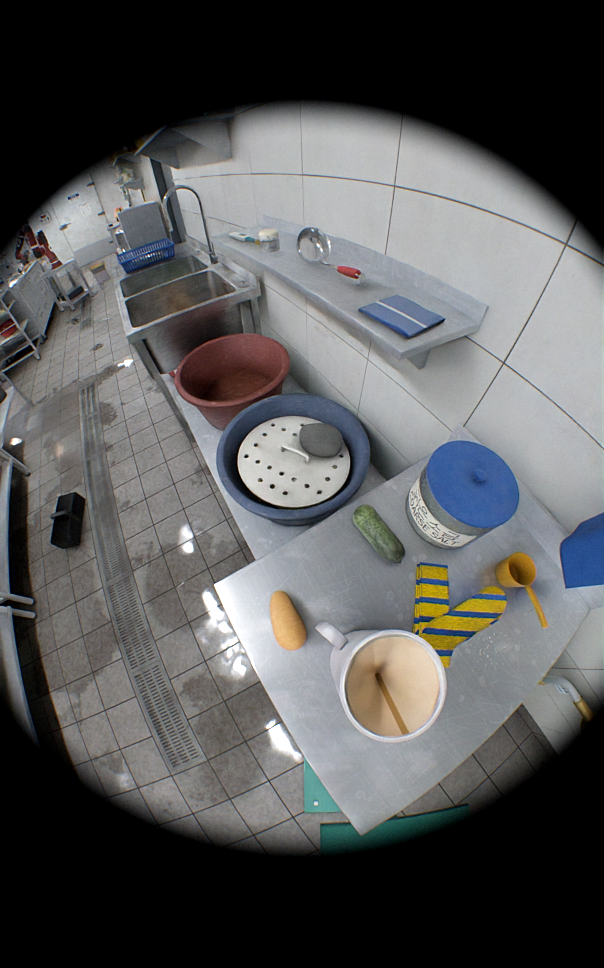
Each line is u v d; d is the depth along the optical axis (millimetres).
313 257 652
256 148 690
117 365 2377
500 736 894
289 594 525
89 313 3179
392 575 537
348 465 951
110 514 1552
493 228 354
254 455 954
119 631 1204
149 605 1278
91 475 1709
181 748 936
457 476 476
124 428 1922
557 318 351
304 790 842
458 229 408
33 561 1383
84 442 1878
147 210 2215
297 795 837
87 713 977
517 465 571
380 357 824
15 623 1176
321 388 1293
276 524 1024
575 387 379
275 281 1140
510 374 487
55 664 1087
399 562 524
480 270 424
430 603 499
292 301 1108
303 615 504
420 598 505
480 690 411
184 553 1423
